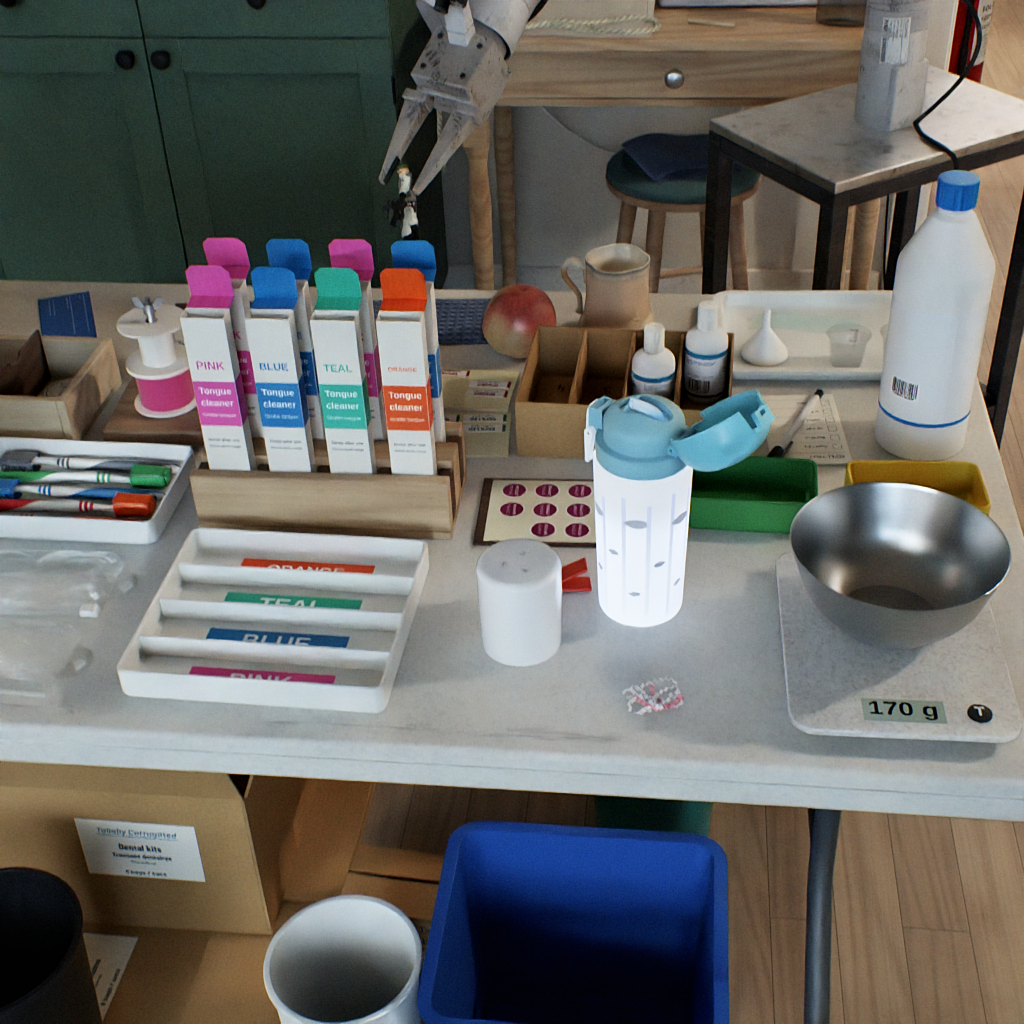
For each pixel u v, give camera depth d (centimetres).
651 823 184.5
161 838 174.8
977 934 181.2
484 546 128.3
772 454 136.2
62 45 259.7
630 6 253.7
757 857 192.4
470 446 141.5
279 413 125.1
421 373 121.2
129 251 283.6
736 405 108.5
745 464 132.5
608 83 249.6
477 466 138.9
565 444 138.4
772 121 219.5
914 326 129.0
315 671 115.0
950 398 132.2
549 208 312.2
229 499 129.3
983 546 113.3
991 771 104.0
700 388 144.7
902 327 130.2
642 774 106.8
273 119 264.0
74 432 143.7
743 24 246.6
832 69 243.8
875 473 131.3
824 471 135.9
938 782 103.9
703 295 166.1
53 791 172.0
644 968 171.2
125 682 112.9
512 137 296.3
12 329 165.6
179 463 140.0
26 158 274.4
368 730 109.8
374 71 255.6
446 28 155.7
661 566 114.5
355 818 199.6
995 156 213.0
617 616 118.3
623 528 112.3
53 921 164.1
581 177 307.2
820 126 217.0
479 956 170.4
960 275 125.2
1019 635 115.9
